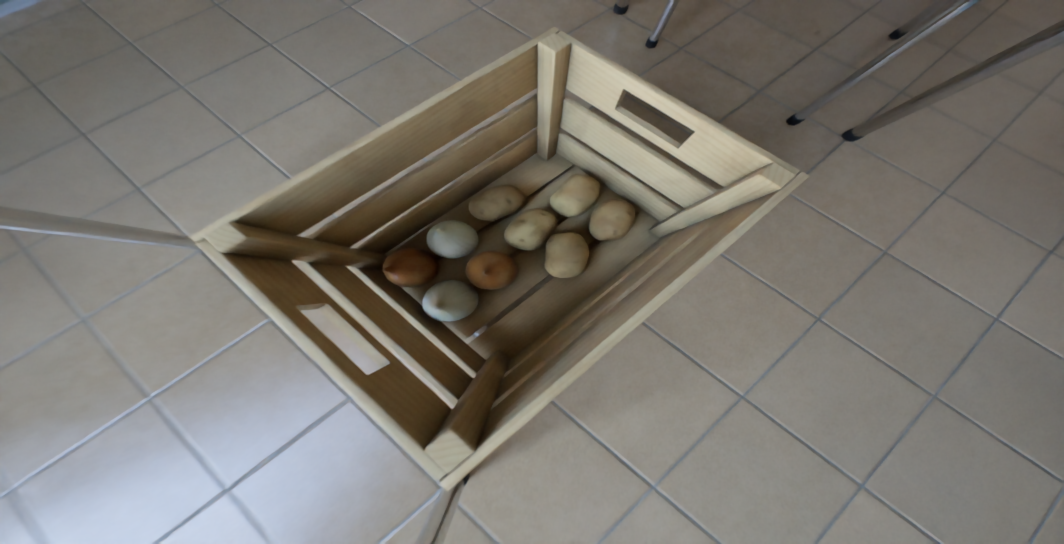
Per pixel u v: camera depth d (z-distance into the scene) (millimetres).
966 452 333
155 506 311
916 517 315
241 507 311
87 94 458
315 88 466
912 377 355
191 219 402
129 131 440
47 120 444
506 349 348
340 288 247
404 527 308
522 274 373
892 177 432
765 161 205
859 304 379
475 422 173
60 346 355
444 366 251
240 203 409
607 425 337
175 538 303
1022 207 420
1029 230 410
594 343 175
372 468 323
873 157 441
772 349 362
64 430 330
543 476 322
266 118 449
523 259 379
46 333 359
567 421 337
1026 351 364
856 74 360
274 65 478
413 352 235
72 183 415
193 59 480
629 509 314
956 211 417
